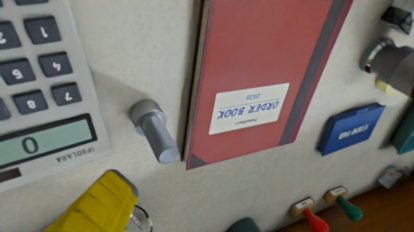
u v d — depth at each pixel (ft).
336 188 2.060
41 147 0.779
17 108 0.726
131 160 1.059
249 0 0.844
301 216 2.078
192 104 1.017
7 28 0.622
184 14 0.840
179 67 0.930
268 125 1.219
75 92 0.752
